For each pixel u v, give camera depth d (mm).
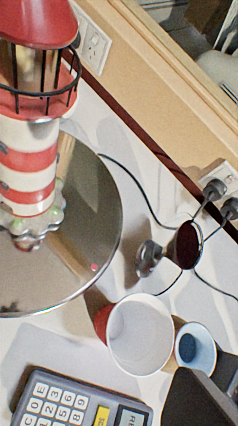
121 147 454
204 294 395
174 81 383
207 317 380
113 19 386
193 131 395
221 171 394
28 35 85
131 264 365
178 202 455
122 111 494
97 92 509
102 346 303
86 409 246
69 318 302
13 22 82
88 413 246
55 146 168
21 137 138
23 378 259
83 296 319
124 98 452
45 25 86
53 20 87
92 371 288
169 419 62
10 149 148
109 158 425
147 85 401
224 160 388
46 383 242
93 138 436
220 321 387
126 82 427
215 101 390
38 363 270
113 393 277
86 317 310
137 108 446
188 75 389
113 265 353
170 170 502
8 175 176
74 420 238
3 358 259
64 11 90
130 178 432
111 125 467
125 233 383
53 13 86
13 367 260
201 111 379
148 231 402
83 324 305
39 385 239
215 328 378
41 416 230
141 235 393
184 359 311
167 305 361
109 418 251
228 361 317
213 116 387
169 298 367
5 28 82
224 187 401
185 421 57
